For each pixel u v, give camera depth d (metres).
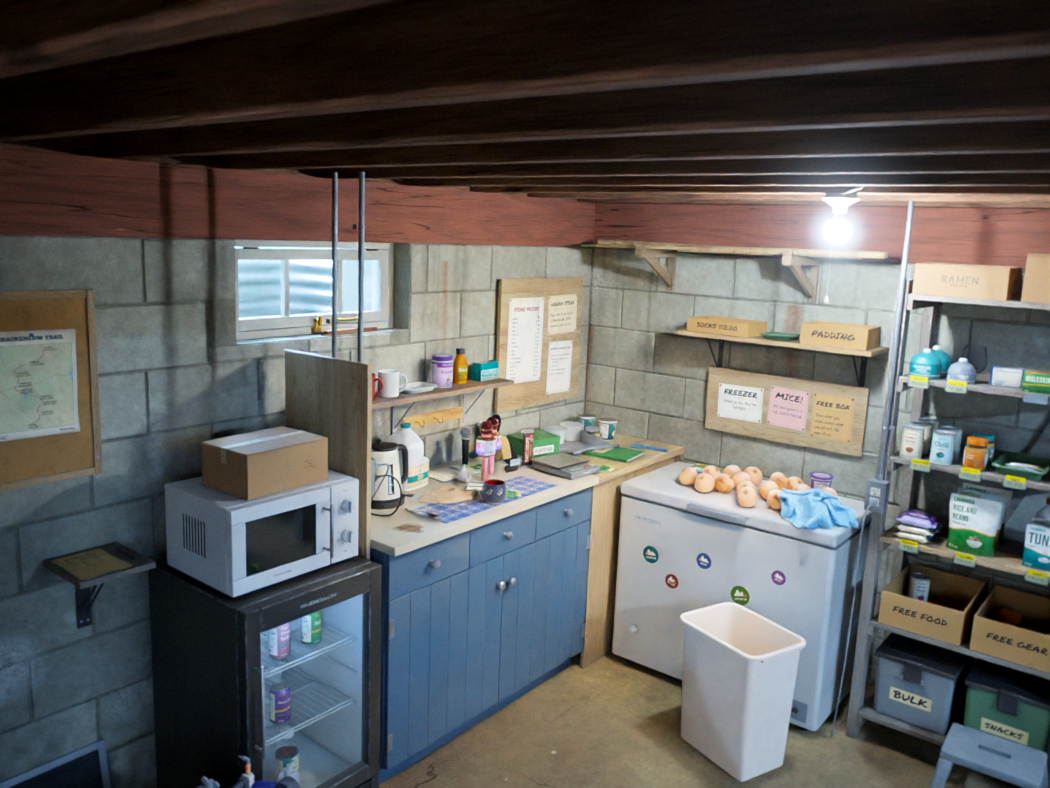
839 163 1.979
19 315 2.338
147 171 2.571
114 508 2.639
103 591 2.648
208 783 2.269
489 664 3.285
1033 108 1.044
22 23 0.934
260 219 2.896
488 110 1.575
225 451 2.504
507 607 3.324
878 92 1.153
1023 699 3.002
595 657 3.909
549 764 3.138
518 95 1.060
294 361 2.934
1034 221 3.211
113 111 1.628
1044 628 3.257
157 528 2.761
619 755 3.210
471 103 1.599
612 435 4.296
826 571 3.238
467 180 3.226
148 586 2.766
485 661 3.262
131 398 2.632
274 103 1.320
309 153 2.532
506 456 3.683
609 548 3.869
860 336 3.443
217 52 1.398
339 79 1.221
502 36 1.032
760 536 3.390
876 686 3.337
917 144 1.500
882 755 3.274
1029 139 1.394
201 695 2.553
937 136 1.479
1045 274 2.816
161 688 2.708
